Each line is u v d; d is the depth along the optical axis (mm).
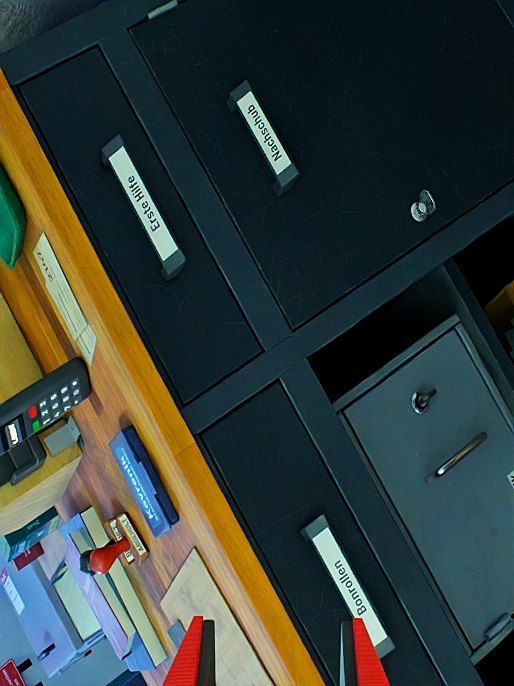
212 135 1437
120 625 1629
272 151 1418
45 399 1379
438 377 1525
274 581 1301
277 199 1440
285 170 1415
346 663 191
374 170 1496
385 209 1484
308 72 1507
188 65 1455
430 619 1345
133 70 1428
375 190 1488
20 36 1689
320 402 1380
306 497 1342
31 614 3465
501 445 1526
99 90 1407
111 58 1423
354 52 1539
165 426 1285
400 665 1319
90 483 1607
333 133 1492
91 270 1309
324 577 1321
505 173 1560
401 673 1316
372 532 1353
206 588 1355
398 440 1481
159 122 1419
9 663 3968
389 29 1568
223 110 1452
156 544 1462
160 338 1341
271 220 1429
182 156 1415
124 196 1377
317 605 1309
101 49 1425
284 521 1325
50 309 1443
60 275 1352
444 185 1523
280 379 1374
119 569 1639
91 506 1651
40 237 1366
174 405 1295
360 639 194
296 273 1419
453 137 1550
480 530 1481
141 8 1455
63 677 4039
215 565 1307
